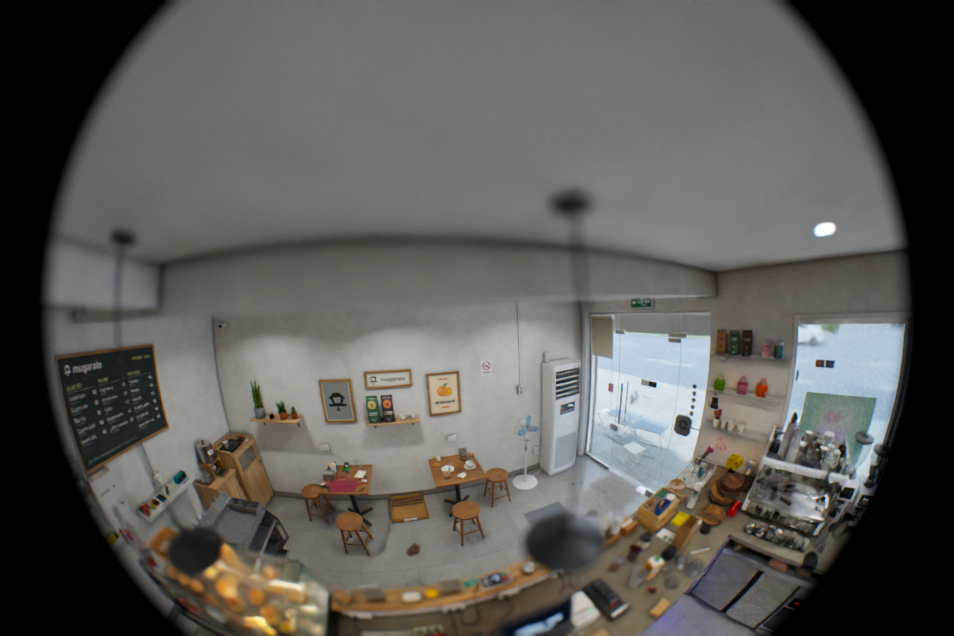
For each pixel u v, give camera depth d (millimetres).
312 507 2107
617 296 1053
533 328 3324
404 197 481
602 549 445
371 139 277
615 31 103
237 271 575
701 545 628
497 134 297
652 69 134
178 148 114
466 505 2119
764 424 945
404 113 238
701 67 98
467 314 3043
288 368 2338
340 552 1509
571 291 963
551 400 3100
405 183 422
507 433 3174
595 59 146
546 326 3391
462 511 2021
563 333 3482
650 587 522
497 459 3120
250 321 2184
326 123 220
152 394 776
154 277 380
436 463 2621
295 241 633
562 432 3099
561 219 653
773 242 546
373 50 134
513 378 3215
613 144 294
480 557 1688
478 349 3075
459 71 180
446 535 2023
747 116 122
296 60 111
